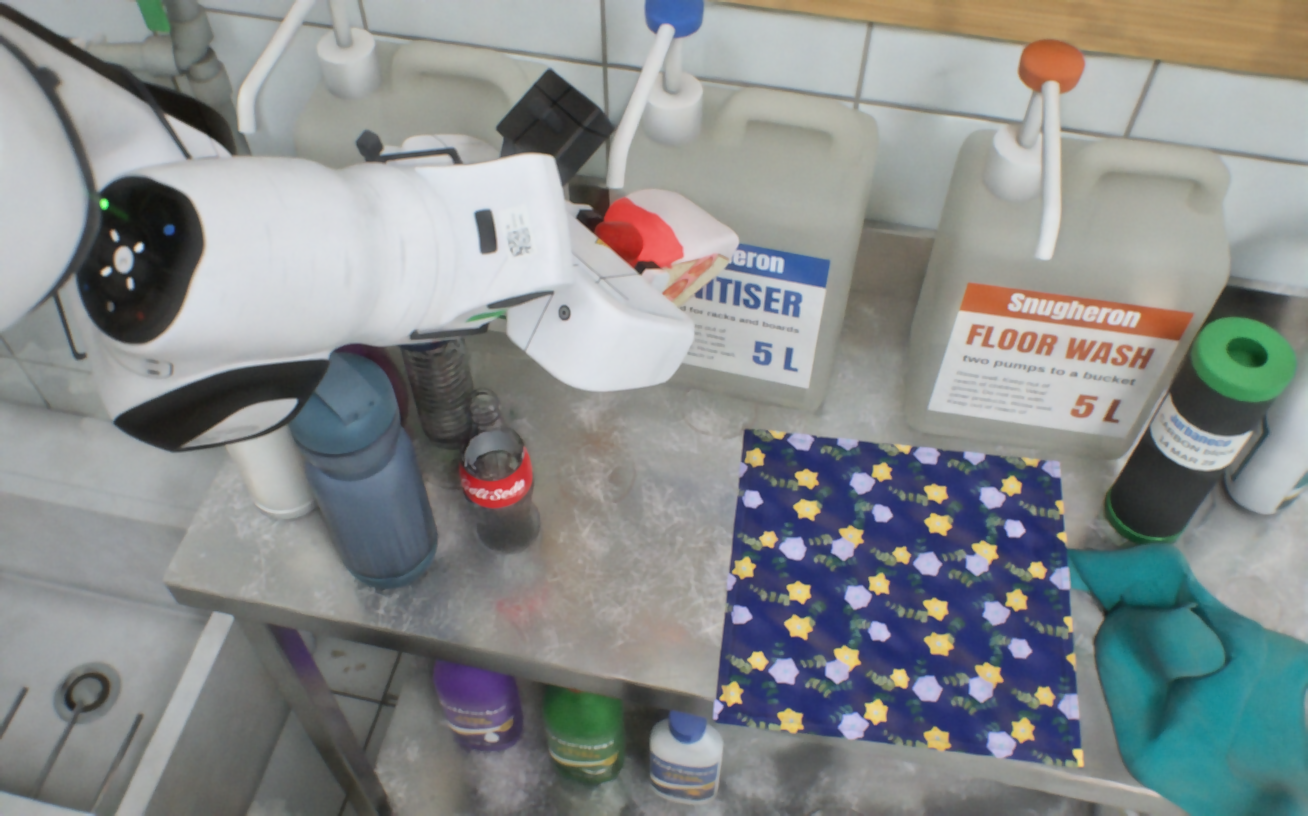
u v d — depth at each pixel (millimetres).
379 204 546
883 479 969
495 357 1049
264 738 1625
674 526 949
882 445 989
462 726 1418
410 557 883
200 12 963
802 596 910
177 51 981
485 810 1440
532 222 556
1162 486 873
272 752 1663
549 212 557
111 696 1687
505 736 1444
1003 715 855
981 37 867
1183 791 820
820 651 885
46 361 1555
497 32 963
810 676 874
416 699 1522
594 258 659
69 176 388
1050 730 848
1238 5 791
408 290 556
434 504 963
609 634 896
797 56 916
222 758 1503
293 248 500
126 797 1334
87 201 407
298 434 758
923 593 911
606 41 946
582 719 1308
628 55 952
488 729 1416
